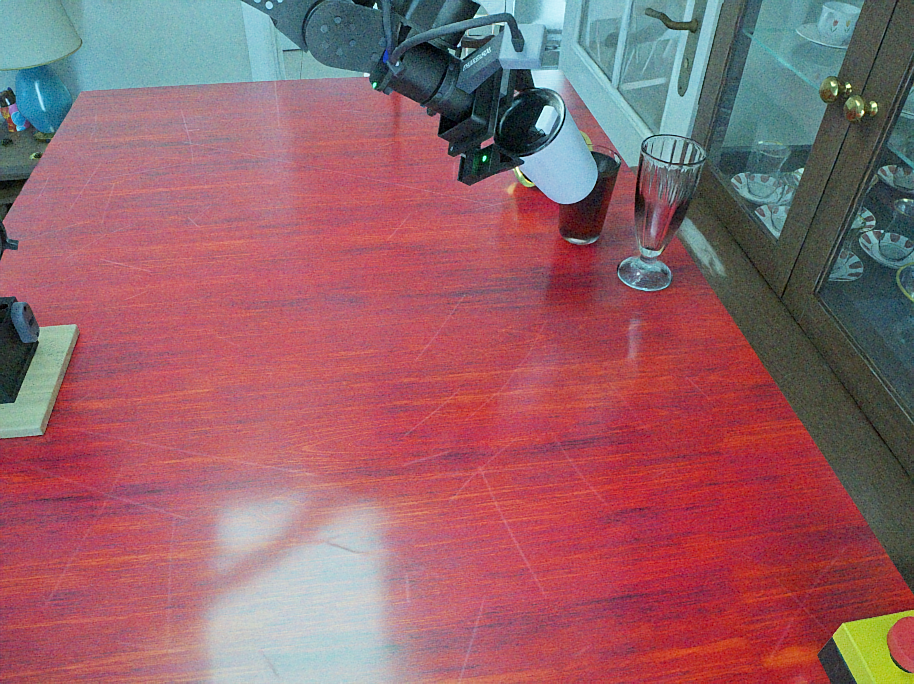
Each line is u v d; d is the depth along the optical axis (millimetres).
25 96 1799
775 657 555
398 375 783
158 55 2021
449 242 978
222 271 917
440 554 619
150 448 697
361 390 764
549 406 754
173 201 1042
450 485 675
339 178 1102
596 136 1235
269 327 837
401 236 986
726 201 1208
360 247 964
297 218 1014
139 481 667
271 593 587
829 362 961
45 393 729
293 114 1271
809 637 567
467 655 553
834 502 668
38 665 533
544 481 681
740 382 788
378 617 574
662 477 687
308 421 730
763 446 719
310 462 690
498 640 562
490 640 562
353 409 744
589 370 796
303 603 581
